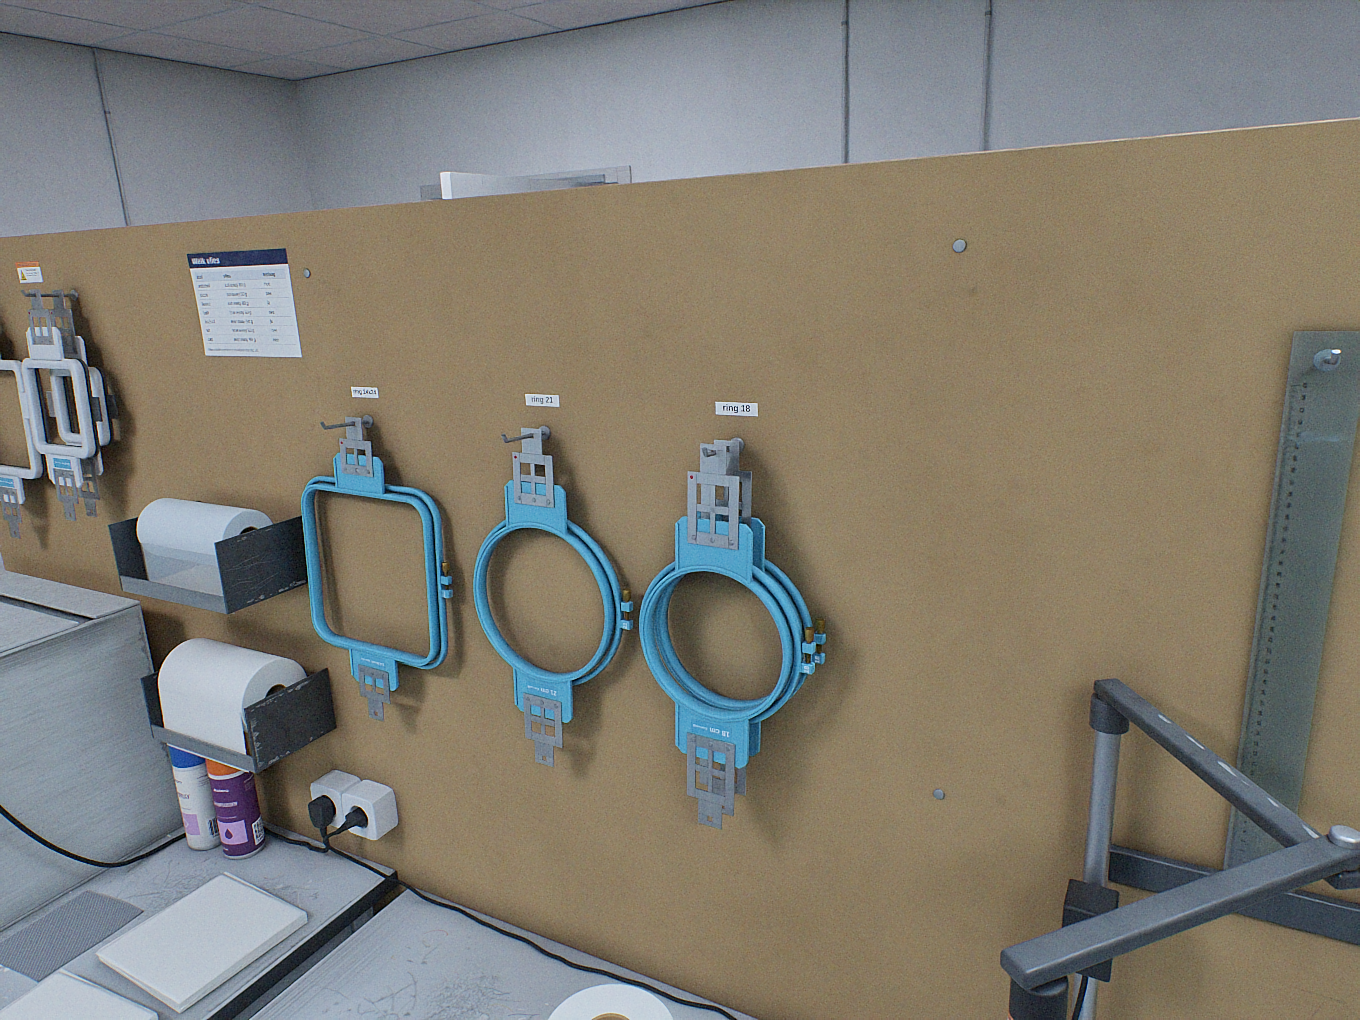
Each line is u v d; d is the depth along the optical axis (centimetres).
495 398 116.8
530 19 352.9
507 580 123.6
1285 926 87.0
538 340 111.3
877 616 99.0
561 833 130.7
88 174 372.7
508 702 129.3
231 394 141.4
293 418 136.0
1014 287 84.4
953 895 103.1
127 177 386.0
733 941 120.3
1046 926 98.6
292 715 141.7
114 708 153.3
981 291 85.8
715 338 100.0
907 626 97.7
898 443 93.2
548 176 394.6
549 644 122.8
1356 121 70.0
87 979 131.0
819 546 100.3
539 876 135.2
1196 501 81.6
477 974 131.3
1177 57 280.6
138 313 147.4
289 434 137.3
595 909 131.3
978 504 90.9
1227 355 77.7
